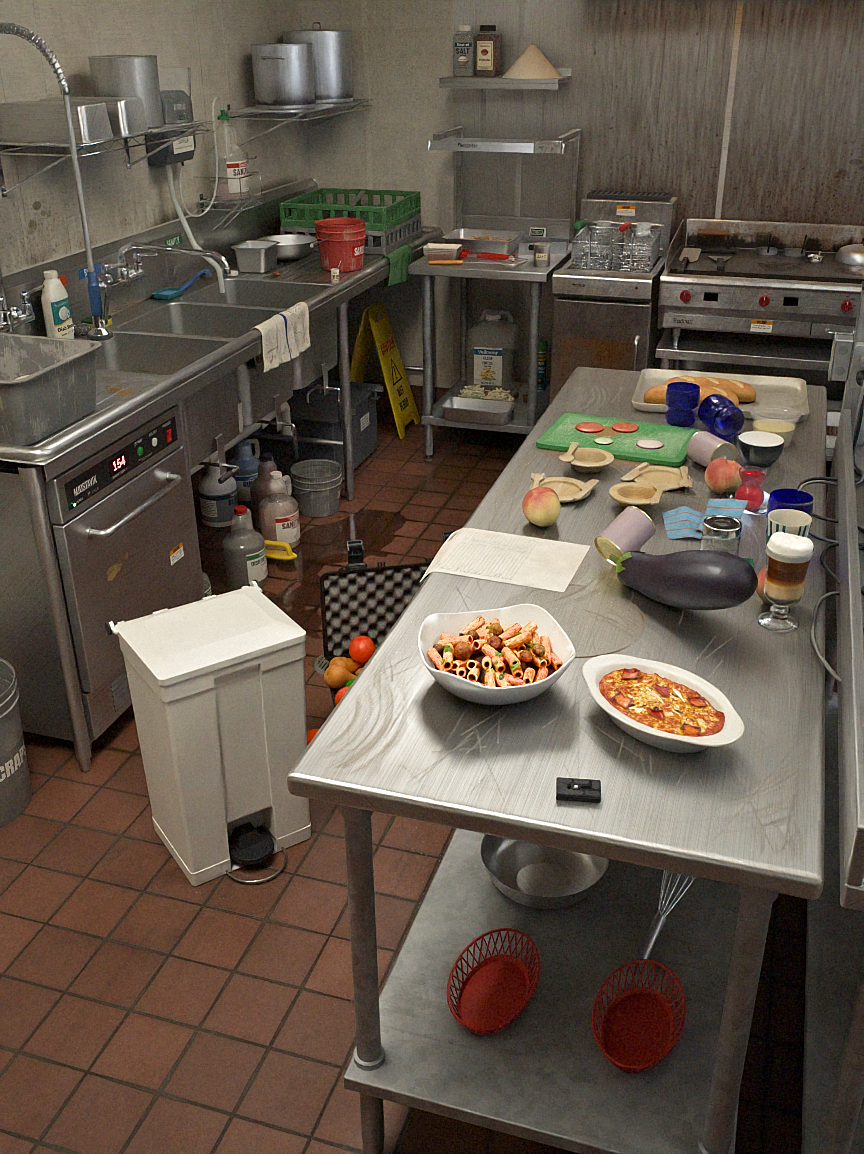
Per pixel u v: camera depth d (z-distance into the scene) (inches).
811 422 111.71
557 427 109.36
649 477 98.30
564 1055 74.46
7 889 103.03
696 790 58.97
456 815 57.99
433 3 191.40
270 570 161.94
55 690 117.36
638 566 77.42
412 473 195.82
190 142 161.65
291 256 183.93
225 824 102.09
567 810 57.57
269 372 149.82
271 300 172.99
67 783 117.23
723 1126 65.97
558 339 181.17
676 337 178.66
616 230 189.89
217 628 97.58
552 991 79.34
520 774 60.33
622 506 92.63
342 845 108.15
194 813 99.47
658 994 78.57
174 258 166.05
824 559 84.11
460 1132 80.29
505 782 59.71
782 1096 82.76
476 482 191.80
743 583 71.87
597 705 66.29
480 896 87.94
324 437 184.77
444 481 192.32
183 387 123.70
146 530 122.01
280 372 153.17
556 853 91.68
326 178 210.77
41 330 138.55
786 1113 81.48
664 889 88.49
